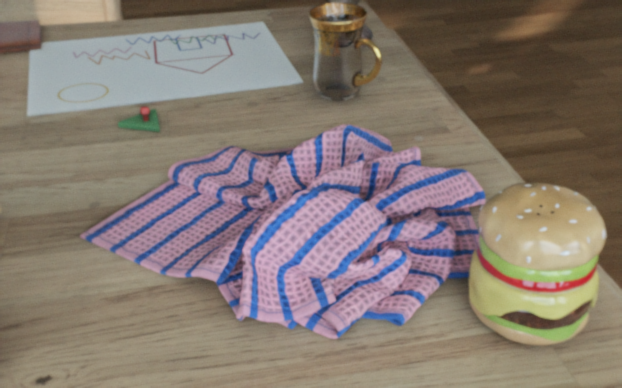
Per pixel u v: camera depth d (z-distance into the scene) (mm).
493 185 681
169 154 740
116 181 699
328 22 778
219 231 623
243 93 857
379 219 561
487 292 502
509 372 490
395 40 985
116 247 607
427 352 506
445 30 3151
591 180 2136
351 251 526
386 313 526
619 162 2216
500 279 492
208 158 706
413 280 553
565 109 2511
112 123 798
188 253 594
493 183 684
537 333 498
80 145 758
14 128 790
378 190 641
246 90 864
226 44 980
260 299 521
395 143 752
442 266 568
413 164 677
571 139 2339
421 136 763
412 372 491
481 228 498
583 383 483
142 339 522
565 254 465
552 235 467
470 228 620
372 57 939
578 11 3284
